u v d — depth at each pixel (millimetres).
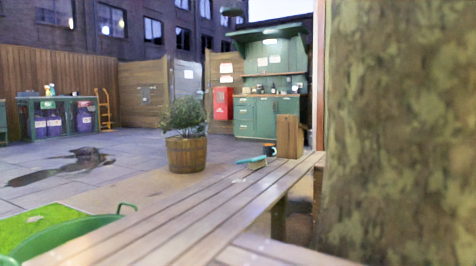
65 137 5789
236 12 1237
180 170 3009
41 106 5370
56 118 5744
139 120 7272
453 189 701
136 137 5749
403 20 722
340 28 877
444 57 681
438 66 689
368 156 815
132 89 7310
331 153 954
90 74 6868
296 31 4582
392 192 778
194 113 3084
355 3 818
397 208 770
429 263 731
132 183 2721
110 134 6257
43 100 5396
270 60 5135
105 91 7074
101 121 7168
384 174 789
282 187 1281
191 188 1284
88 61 6814
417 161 739
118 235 858
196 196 1180
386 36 749
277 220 1286
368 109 799
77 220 1238
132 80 7276
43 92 5956
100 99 7124
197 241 820
